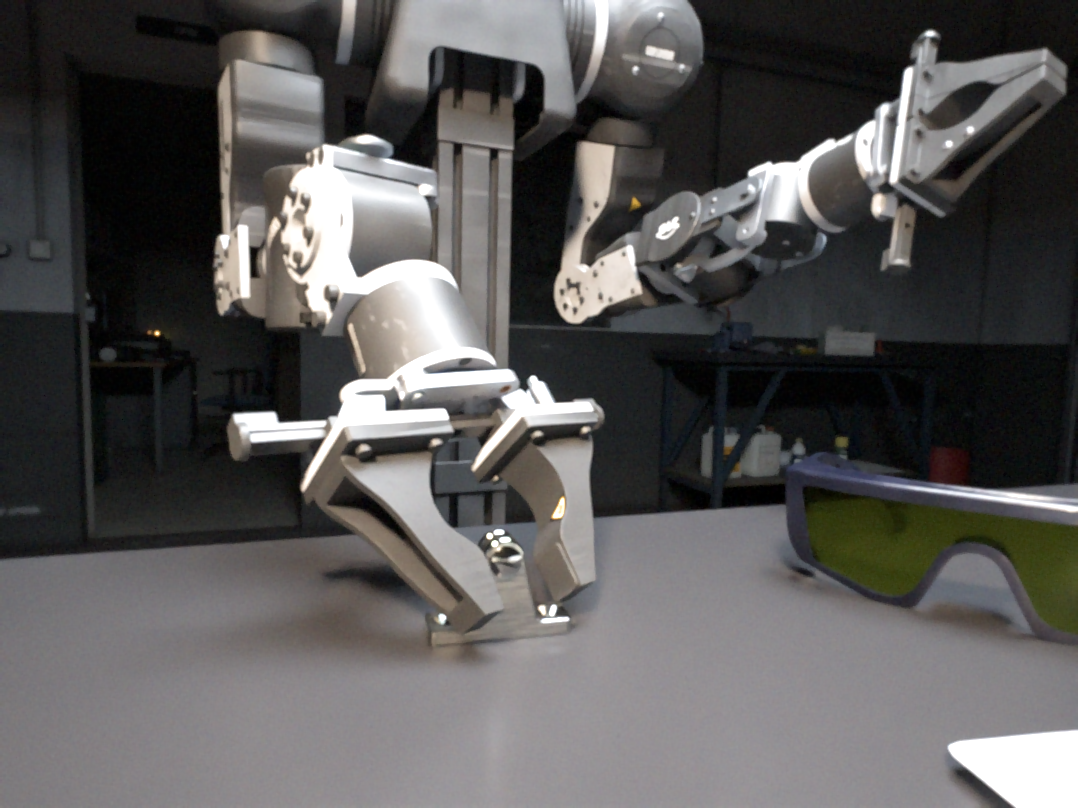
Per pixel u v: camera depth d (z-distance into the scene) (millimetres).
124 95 5027
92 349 4670
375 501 253
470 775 171
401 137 570
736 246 566
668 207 581
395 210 312
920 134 402
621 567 337
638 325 3740
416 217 320
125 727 189
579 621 269
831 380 4234
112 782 165
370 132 573
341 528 3275
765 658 241
